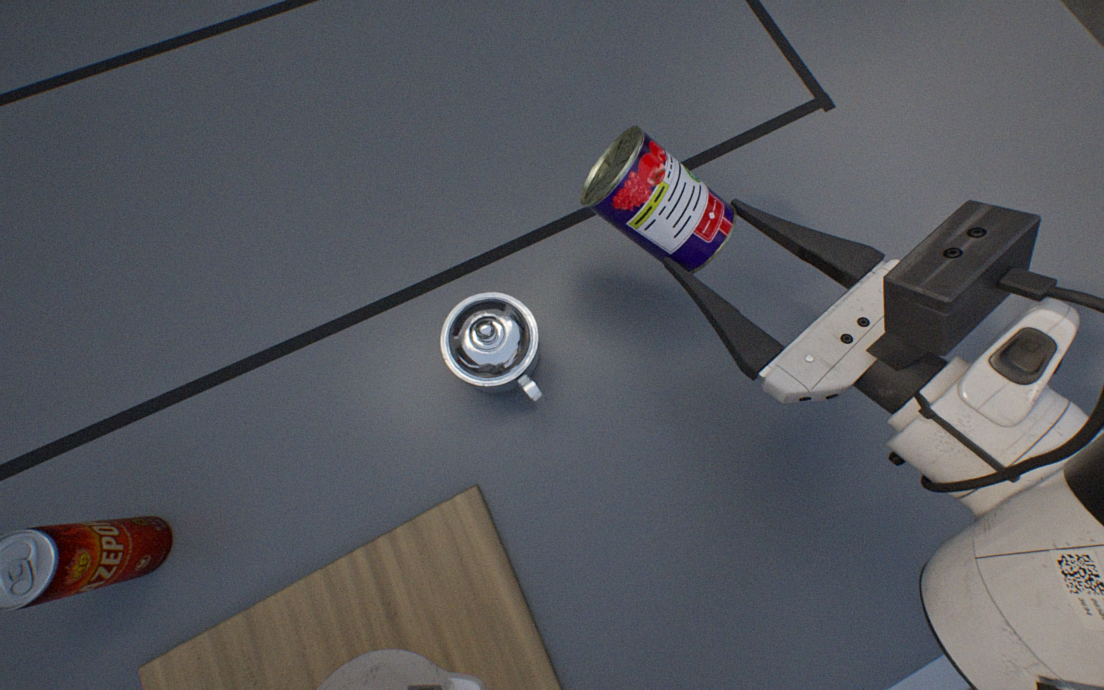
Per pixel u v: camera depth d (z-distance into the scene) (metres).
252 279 0.594
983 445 0.331
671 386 0.572
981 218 0.285
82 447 0.546
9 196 0.614
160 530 0.512
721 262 0.611
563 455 0.550
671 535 0.532
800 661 0.507
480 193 0.629
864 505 0.544
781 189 0.637
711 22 0.698
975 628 0.279
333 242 0.608
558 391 0.568
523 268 0.605
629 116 0.660
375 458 0.546
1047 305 0.323
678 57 0.684
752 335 0.412
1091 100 0.674
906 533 0.538
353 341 0.578
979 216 0.286
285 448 0.548
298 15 0.687
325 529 0.528
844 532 0.537
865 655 0.510
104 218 0.610
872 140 0.656
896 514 0.543
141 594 0.512
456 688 0.474
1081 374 0.584
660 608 0.515
